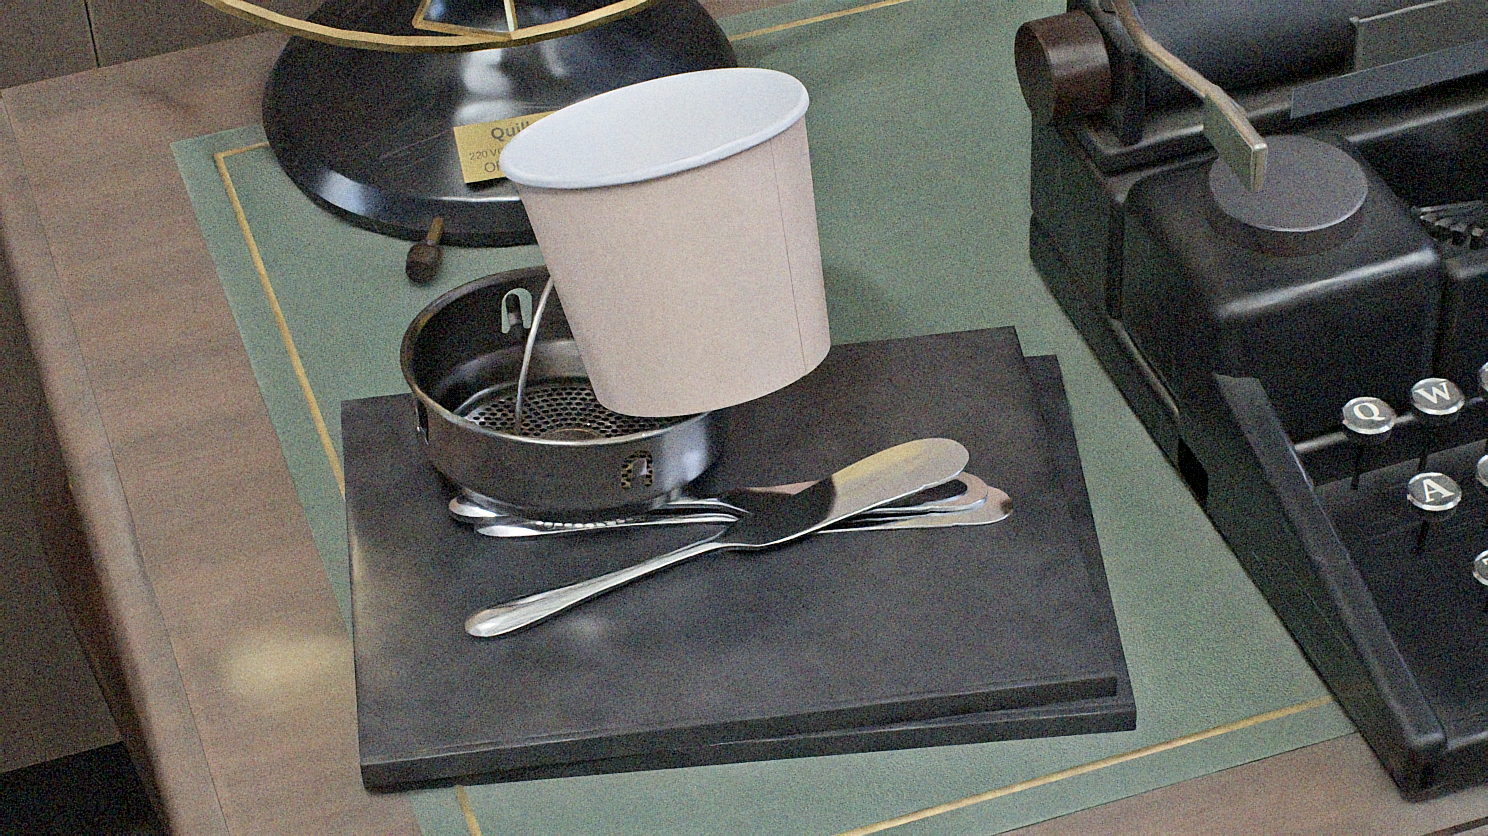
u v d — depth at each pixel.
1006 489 1.107
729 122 1.105
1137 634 1.080
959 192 1.257
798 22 1.342
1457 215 1.135
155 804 1.542
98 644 1.469
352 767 1.052
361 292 1.227
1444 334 1.093
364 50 1.269
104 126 1.312
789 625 1.064
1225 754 1.039
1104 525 1.118
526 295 1.222
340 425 1.173
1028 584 1.073
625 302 1.044
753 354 1.053
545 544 1.096
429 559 1.093
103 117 1.316
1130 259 1.114
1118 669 1.056
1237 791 1.029
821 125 1.292
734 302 1.043
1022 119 1.289
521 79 1.245
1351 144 1.117
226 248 1.250
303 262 1.242
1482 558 1.045
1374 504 1.104
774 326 1.053
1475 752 1.008
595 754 1.036
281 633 1.098
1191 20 1.100
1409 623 1.062
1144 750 1.041
